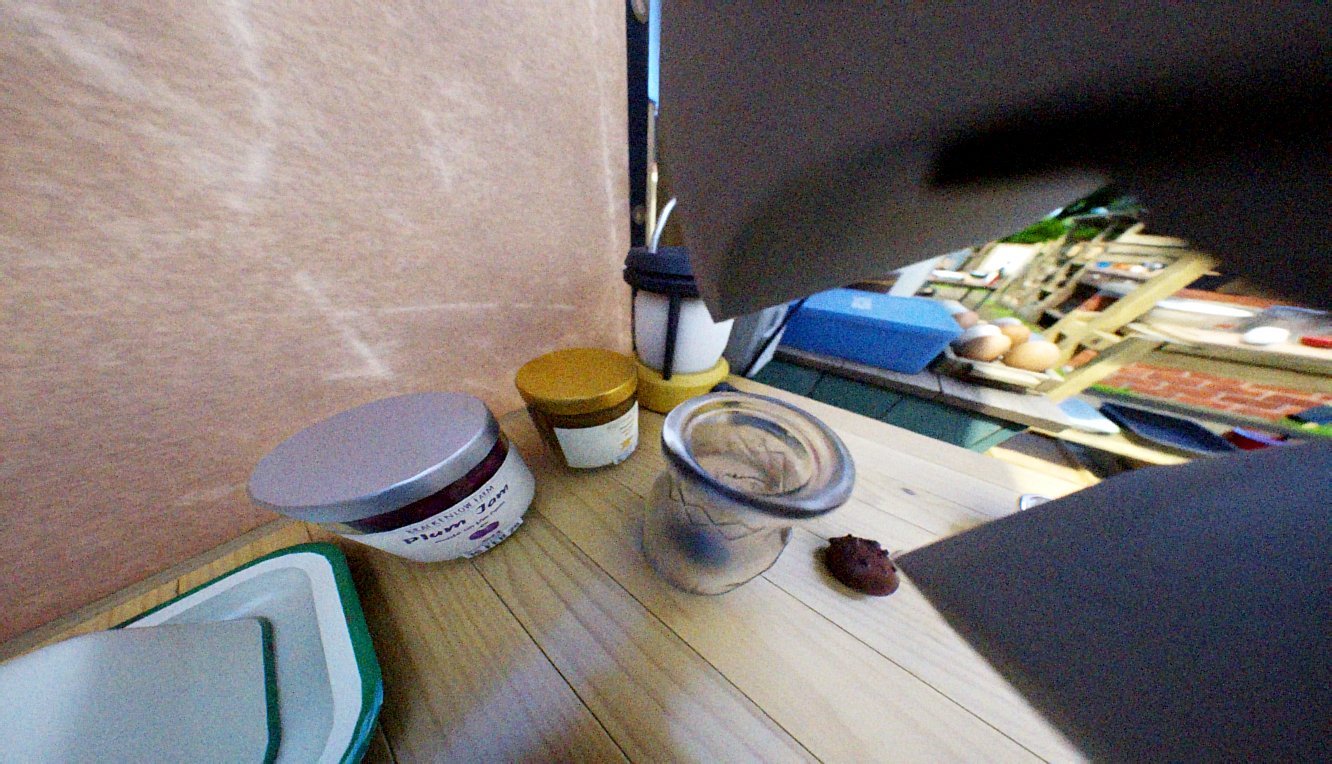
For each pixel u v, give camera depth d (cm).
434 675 11.0
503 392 29.3
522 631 12.3
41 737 6.6
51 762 6.4
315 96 12.8
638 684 11.0
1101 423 100.7
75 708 7.1
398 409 12.4
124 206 10.8
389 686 10.6
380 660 11.2
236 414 15.7
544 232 24.3
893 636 12.7
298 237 14.4
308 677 10.6
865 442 24.6
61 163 9.7
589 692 10.8
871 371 37.6
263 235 13.5
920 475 21.5
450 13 14.6
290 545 14.9
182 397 14.1
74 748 6.6
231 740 8.5
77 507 13.3
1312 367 64.8
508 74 17.5
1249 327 82.7
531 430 23.8
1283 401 161.4
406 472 9.4
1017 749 10.1
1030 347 32.8
